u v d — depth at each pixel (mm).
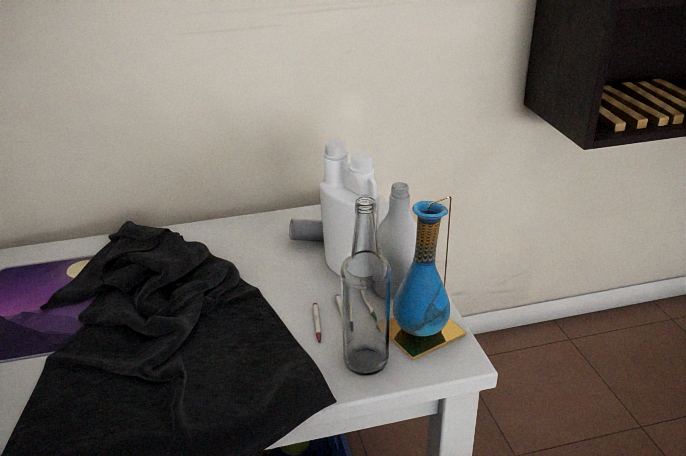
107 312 1063
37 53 1159
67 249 1254
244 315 1075
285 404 894
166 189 1346
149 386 944
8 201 1277
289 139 1358
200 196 1372
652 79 1500
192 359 990
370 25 1282
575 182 1600
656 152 1616
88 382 953
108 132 1259
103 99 1226
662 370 1641
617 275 1795
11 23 1126
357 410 926
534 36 1367
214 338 1029
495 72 1399
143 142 1285
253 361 984
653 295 1862
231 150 1339
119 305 1052
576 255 1721
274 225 1316
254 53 1253
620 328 1775
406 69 1346
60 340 1034
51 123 1224
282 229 1303
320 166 1407
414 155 1451
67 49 1168
